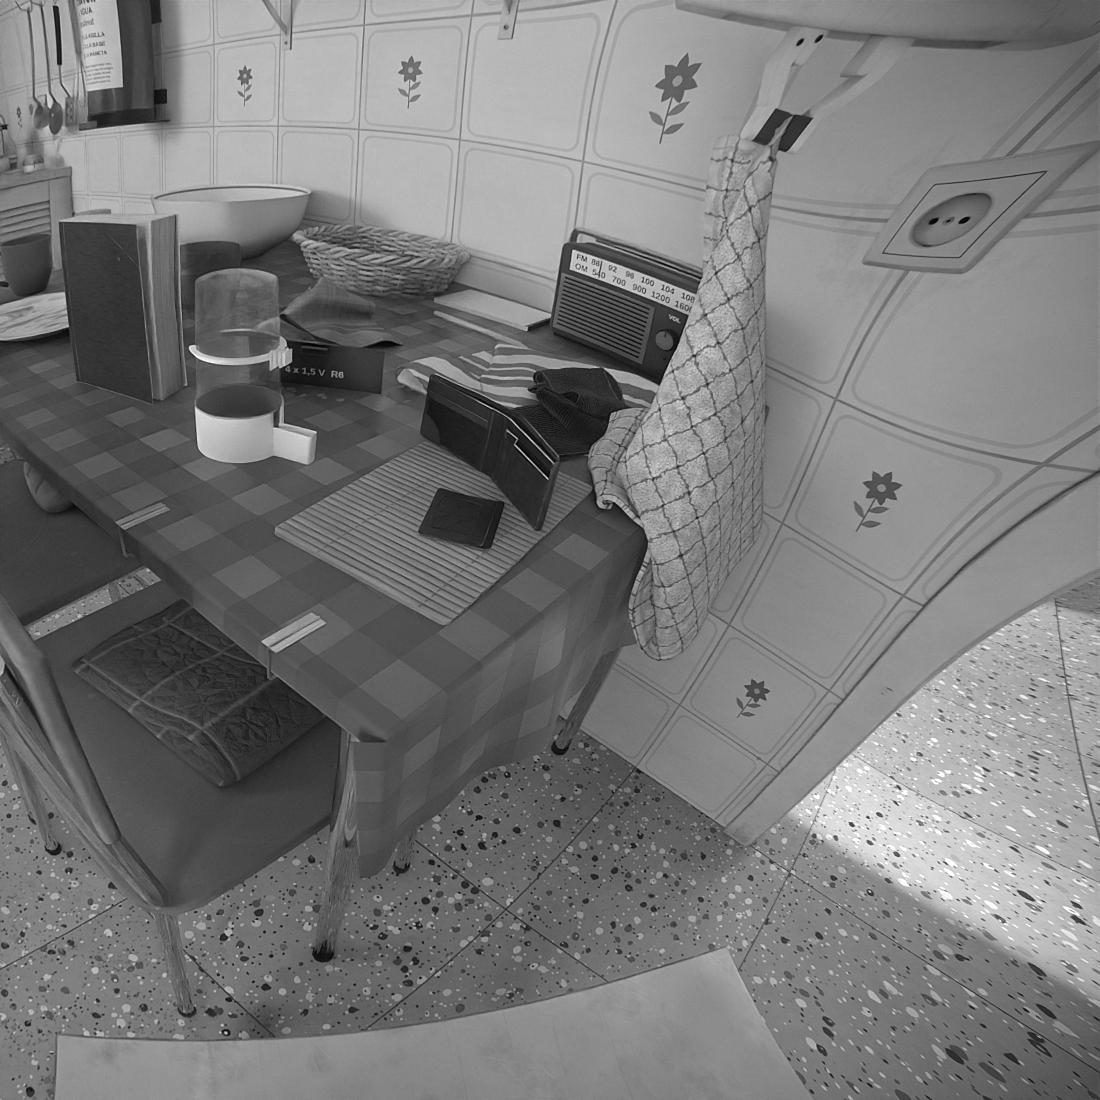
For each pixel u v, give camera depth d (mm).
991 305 484
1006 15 266
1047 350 477
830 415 628
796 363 633
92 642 771
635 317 669
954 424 532
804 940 832
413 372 610
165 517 457
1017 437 507
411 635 376
